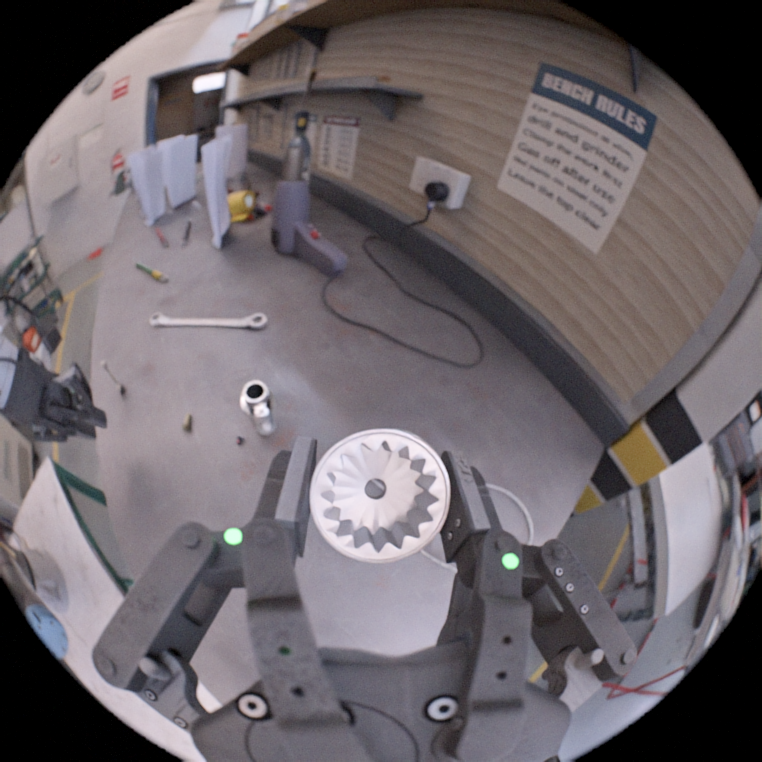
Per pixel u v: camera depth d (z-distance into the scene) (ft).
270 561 0.177
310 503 0.279
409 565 0.952
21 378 0.305
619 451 1.366
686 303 0.712
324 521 0.281
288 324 1.540
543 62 0.514
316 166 2.481
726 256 0.376
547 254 1.295
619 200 0.791
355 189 2.361
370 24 0.851
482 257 1.657
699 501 1.647
